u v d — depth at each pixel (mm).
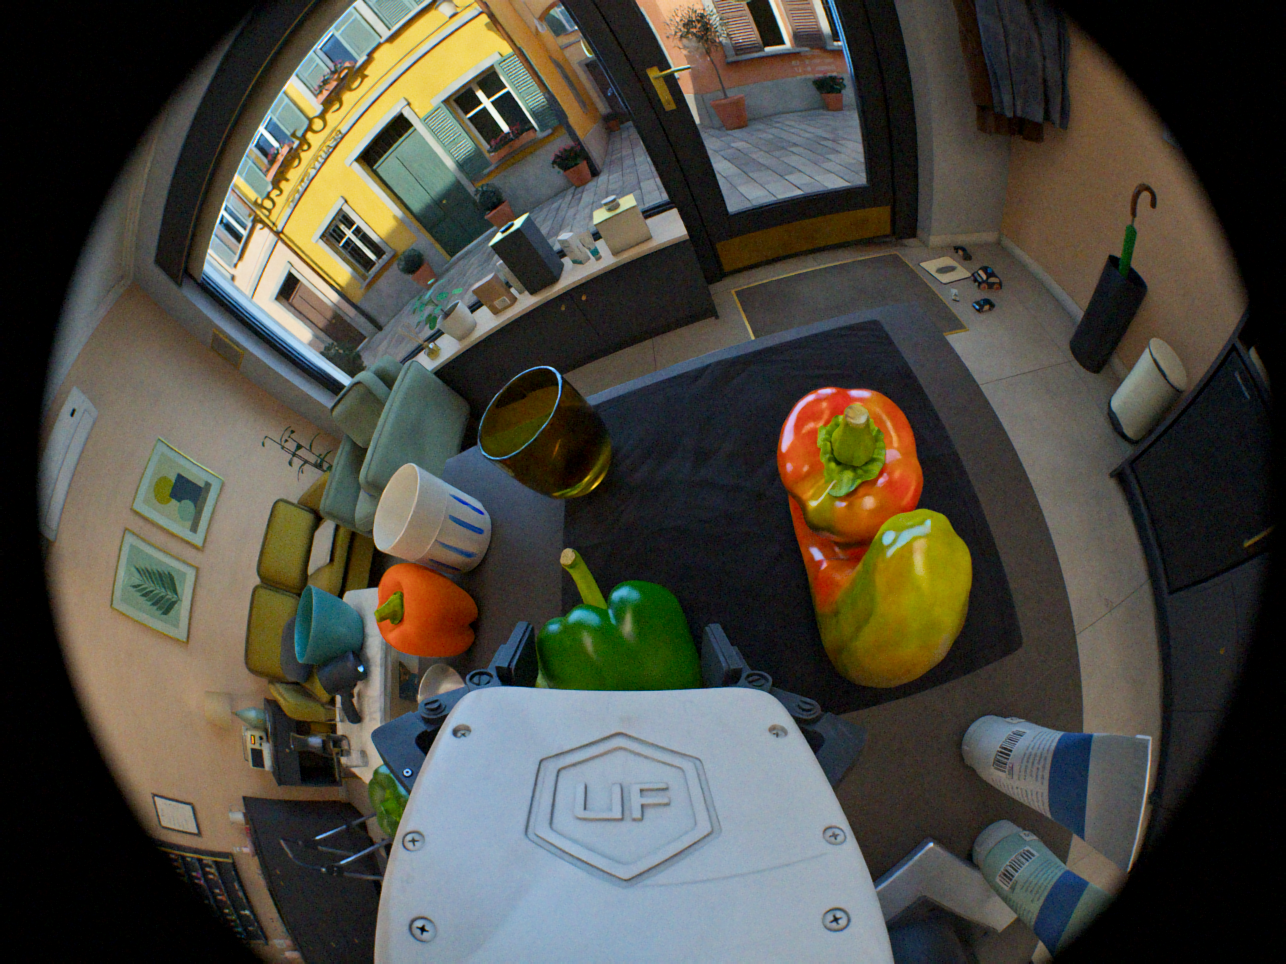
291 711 790
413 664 1124
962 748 105
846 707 148
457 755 57
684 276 1259
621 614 149
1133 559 369
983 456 167
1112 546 442
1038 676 99
